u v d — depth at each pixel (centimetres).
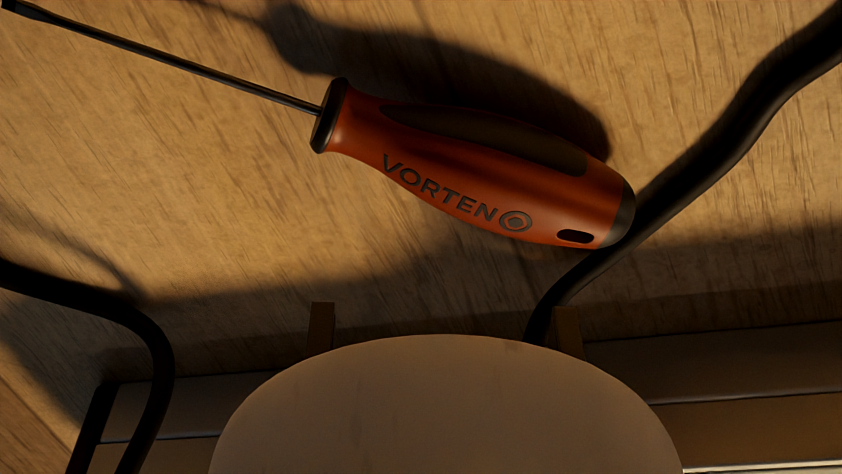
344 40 28.7
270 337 37.8
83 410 42.3
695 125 29.3
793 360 33.4
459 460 17.0
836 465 31.4
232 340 38.2
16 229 35.4
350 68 29.3
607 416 18.6
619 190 29.1
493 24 27.8
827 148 29.3
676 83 28.4
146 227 34.6
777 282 33.1
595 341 36.0
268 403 19.1
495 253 33.6
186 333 38.2
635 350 35.2
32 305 38.1
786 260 32.4
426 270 34.5
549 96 29.2
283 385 19.3
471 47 28.4
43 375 41.0
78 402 42.0
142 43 29.5
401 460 17.0
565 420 18.1
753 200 30.9
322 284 35.6
